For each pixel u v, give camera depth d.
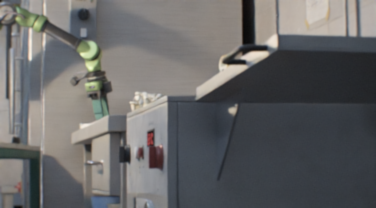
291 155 1.936
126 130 2.505
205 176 1.901
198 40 3.730
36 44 3.618
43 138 3.594
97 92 3.317
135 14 3.693
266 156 1.926
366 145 1.967
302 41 1.363
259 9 3.753
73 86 3.628
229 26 3.757
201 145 1.904
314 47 1.365
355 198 1.954
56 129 3.605
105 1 3.675
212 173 1.904
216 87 1.713
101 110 3.336
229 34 3.755
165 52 3.703
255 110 1.929
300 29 3.255
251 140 1.923
